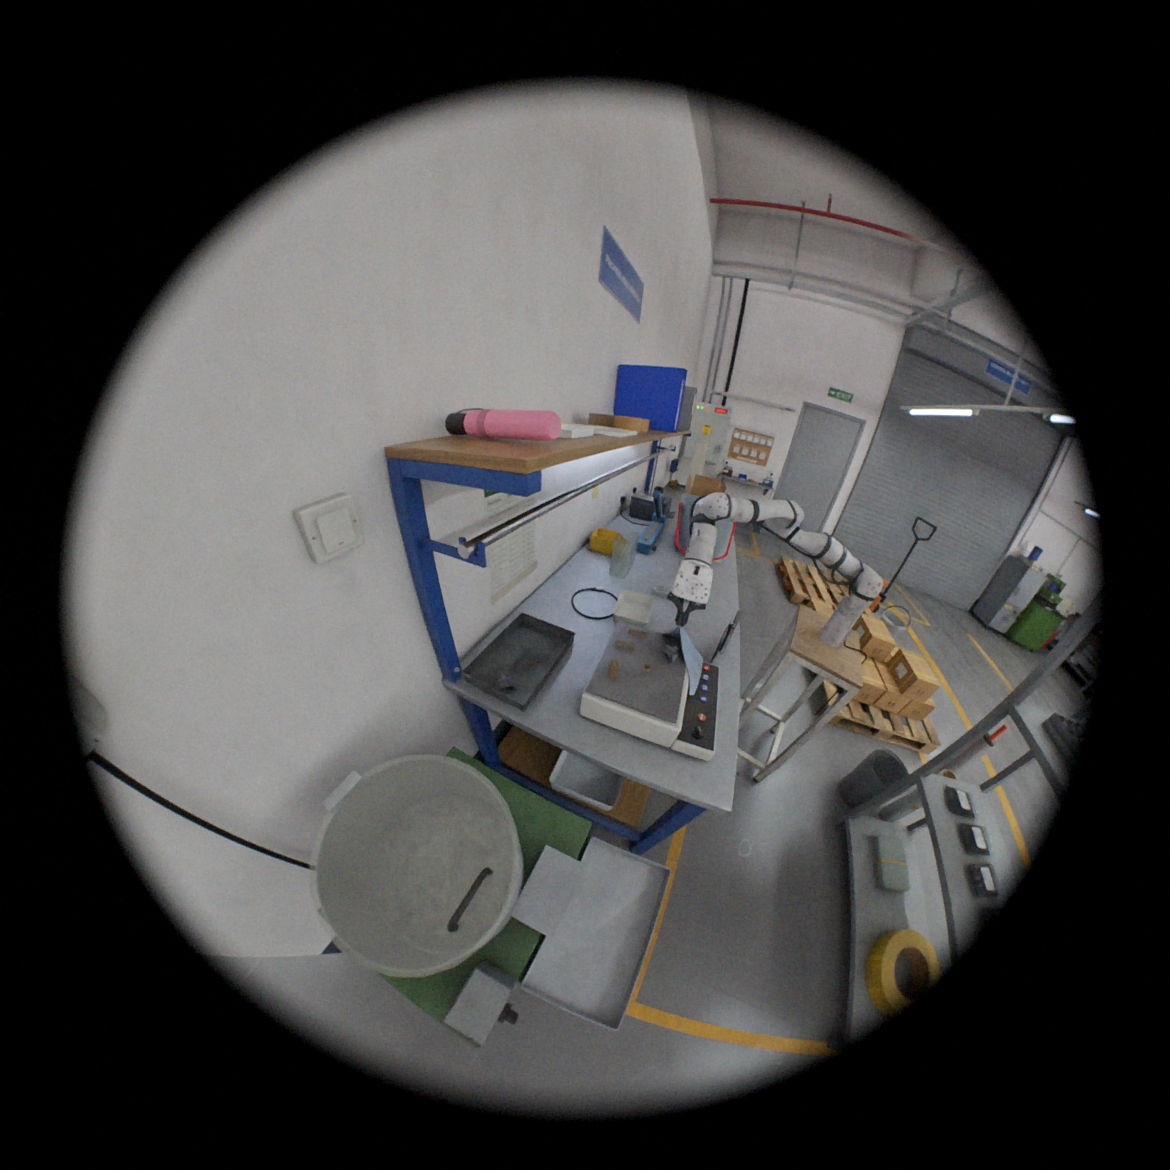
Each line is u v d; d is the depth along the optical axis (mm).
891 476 3052
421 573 553
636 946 411
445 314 413
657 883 518
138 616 166
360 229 218
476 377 548
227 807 276
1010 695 468
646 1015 539
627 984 350
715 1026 484
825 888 833
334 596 431
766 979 591
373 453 416
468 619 821
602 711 661
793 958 633
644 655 758
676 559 1491
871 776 1021
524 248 475
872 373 2578
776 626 2405
